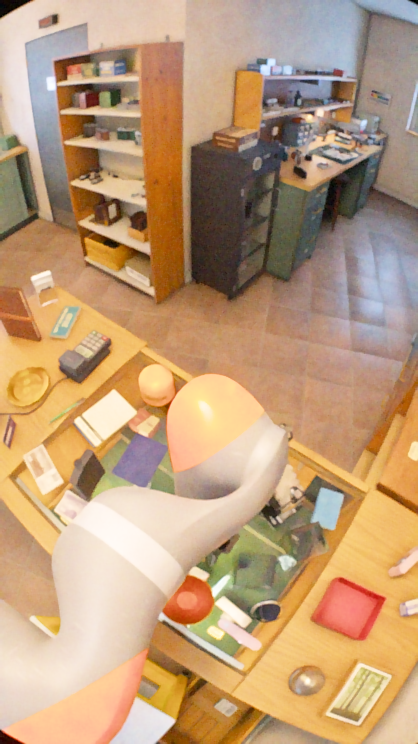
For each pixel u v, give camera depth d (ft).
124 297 8.685
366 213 12.276
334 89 9.389
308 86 8.121
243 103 6.320
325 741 1.961
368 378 7.493
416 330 8.504
